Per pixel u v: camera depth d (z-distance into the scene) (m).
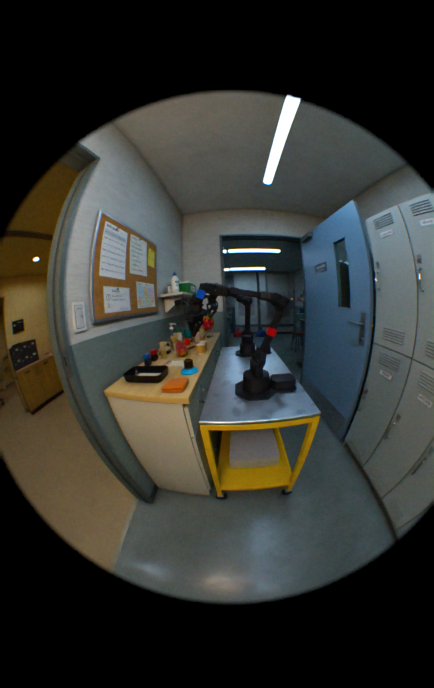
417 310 0.375
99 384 0.530
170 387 0.571
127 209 0.565
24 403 0.819
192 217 1.535
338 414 1.151
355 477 0.651
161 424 0.583
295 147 0.404
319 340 1.540
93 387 0.489
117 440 0.566
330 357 1.339
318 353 1.574
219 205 1.405
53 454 0.591
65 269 0.304
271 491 0.764
